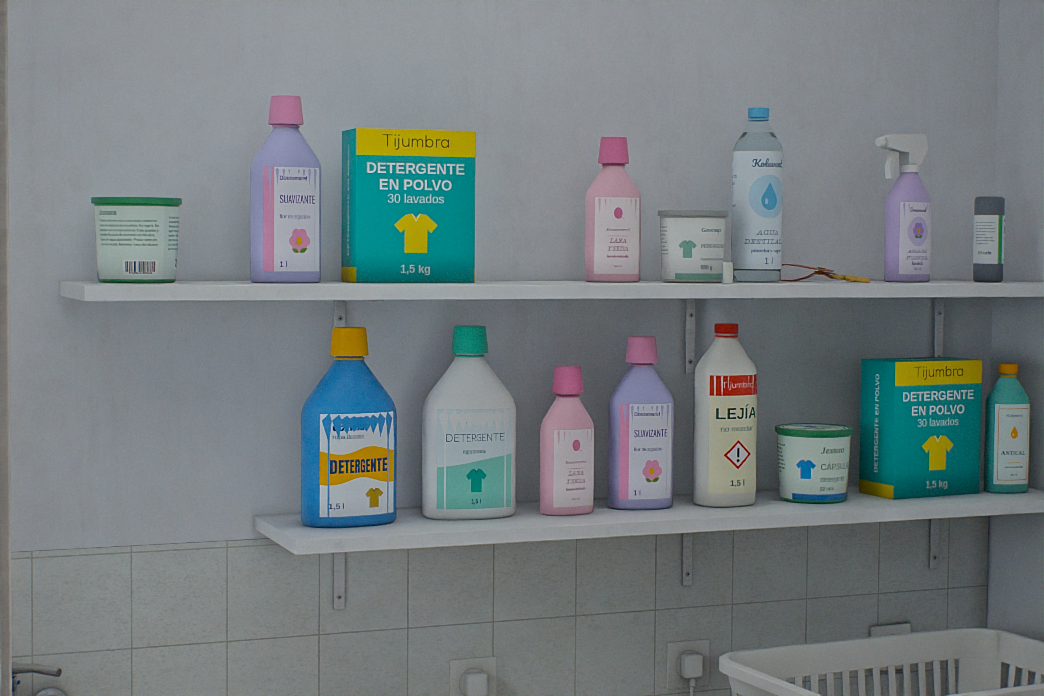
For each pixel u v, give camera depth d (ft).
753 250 9.981
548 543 10.190
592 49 10.154
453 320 9.939
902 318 10.985
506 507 9.506
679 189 10.396
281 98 8.996
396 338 9.825
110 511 9.315
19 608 9.152
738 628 10.660
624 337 10.319
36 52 9.062
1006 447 10.580
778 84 10.593
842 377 10.854
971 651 10.631
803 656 10.156
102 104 9.193
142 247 8.747
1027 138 10.879
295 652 9.688
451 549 9.980
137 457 9.351
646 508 9.832
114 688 9.348
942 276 11.073
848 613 10.929
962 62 11.044
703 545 10.547
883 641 10.392
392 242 9.221
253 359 9.545
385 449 9.231
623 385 9.829
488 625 10.084
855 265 10.846
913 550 11.074
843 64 10.744
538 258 10.102
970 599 11.245
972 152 11.105
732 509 9.884
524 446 10.131
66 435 9.215
